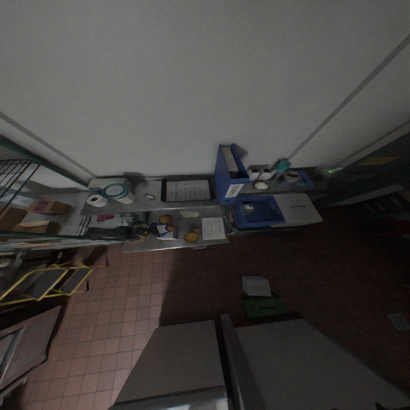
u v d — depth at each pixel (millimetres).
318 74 376
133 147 578
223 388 728
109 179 745
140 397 722
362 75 388
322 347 1003
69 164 648
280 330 1228
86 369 1245
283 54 328
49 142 515
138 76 345
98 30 268
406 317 1497
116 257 1792
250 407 627
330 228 2084
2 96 360
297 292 1610
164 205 748
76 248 1698
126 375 1229
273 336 1161
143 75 343
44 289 1223
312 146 680
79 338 1358
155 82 360
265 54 325
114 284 1621
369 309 1531
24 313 1282
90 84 352
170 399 699
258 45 309
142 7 247
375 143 685
